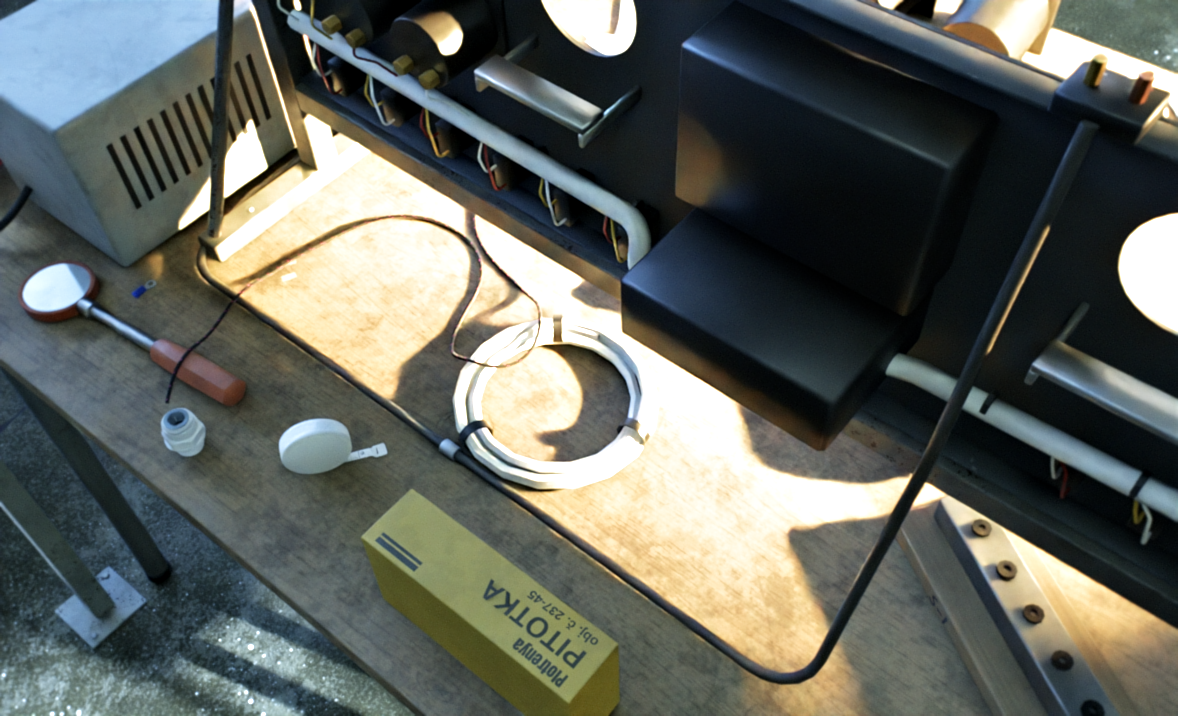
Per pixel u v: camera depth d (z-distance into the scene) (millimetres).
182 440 906
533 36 785
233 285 1036
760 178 659
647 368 962
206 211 1093
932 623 819
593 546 855
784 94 607
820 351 668
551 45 785
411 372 970
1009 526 751
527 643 725
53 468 1887
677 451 912
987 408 677
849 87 605
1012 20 1100
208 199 1070
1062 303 640
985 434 750
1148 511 652
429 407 947
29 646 1705
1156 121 536
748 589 839
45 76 957
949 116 588
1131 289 992
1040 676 754
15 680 1675
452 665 813
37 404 1401
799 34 633
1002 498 742
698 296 697
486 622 735
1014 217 623
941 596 811
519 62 821
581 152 840
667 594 839
